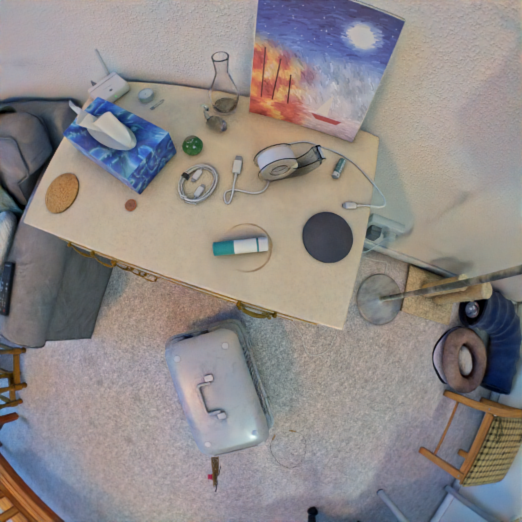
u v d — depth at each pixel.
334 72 0.430
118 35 0.480
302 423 1.200
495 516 0.540
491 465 0.667
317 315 0.510
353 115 0.507
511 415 0.650
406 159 0.650
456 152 0.529
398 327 1.279
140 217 0.549
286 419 1.206
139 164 0.490
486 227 0.745
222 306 1.311
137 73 0.622
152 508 1.093
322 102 0.505
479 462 0.686
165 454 1.169
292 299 0.516
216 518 1.086
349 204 0.543
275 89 0.511
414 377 1.226
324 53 0.399
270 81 0.496
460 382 1.097
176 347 0.996
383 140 0.621
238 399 0.952
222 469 1.154
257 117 0.591
